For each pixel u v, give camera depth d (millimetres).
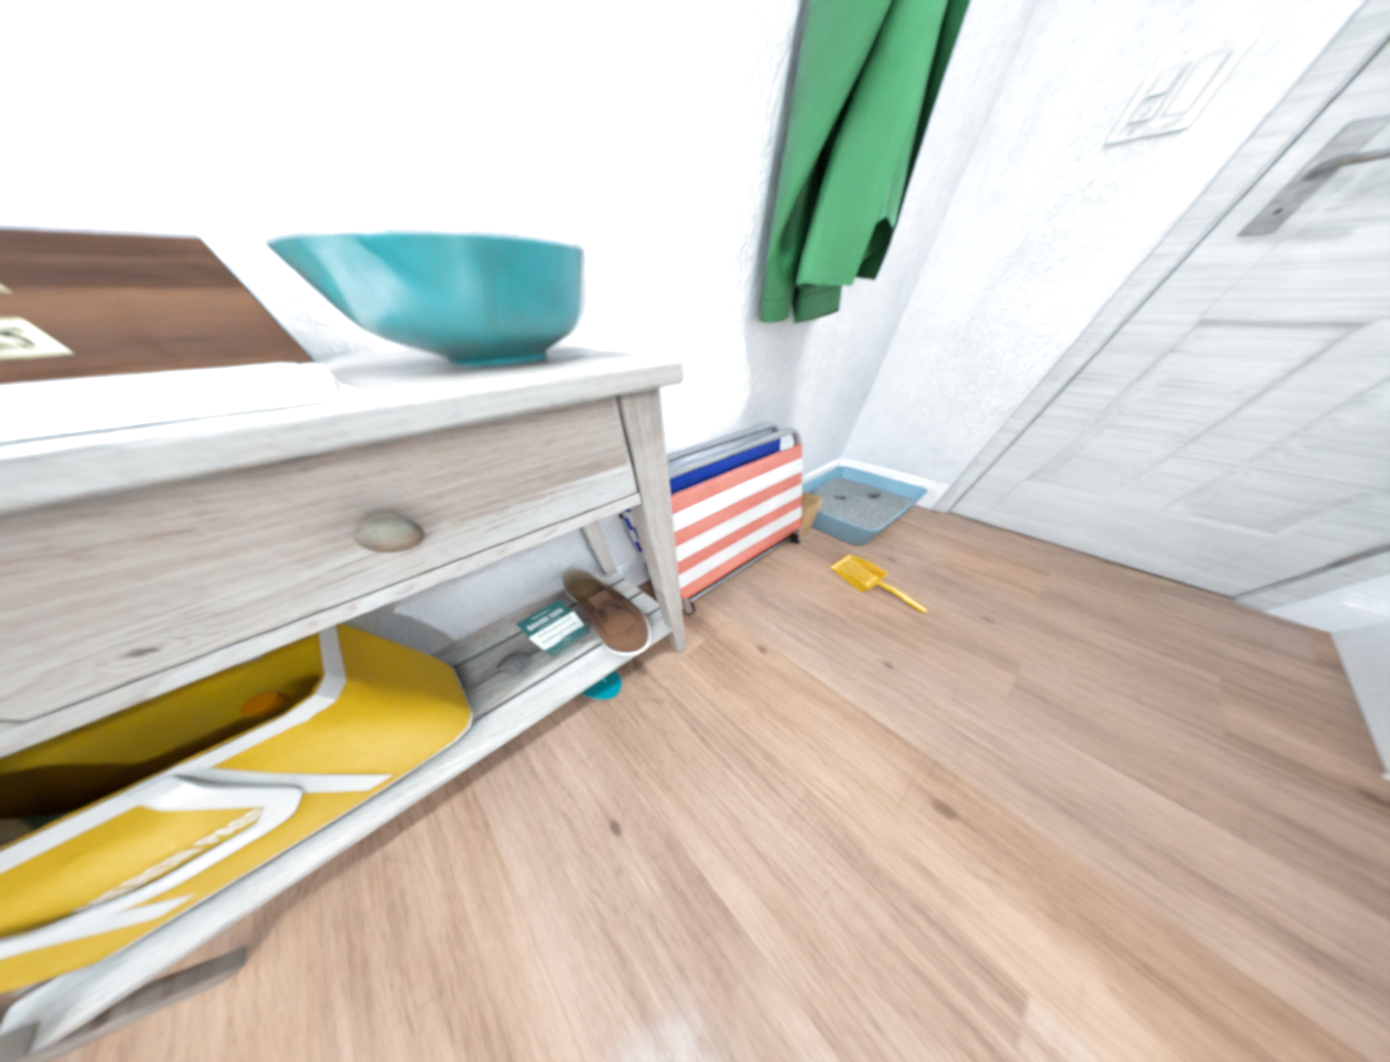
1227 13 516
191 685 372
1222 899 469
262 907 482
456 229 332
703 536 784
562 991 418
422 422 170
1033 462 1025
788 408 938
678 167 416
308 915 474
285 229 273
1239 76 536
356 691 342
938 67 401
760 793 580
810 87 395
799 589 980
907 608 913
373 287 168
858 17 344
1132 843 518
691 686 742
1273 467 742
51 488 114
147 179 228
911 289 954
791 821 548
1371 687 687
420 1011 408
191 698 380
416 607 578
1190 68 554
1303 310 615
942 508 1295
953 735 649
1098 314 766
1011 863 503
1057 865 500
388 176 288
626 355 267
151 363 216
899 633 846
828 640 834
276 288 288
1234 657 773
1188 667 755
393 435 166
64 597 142
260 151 246
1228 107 555
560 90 318
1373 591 751
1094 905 467
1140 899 470
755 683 745
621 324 494
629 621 625
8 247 200
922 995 410
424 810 570
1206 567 910
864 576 1004
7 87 190
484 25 272
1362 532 715
